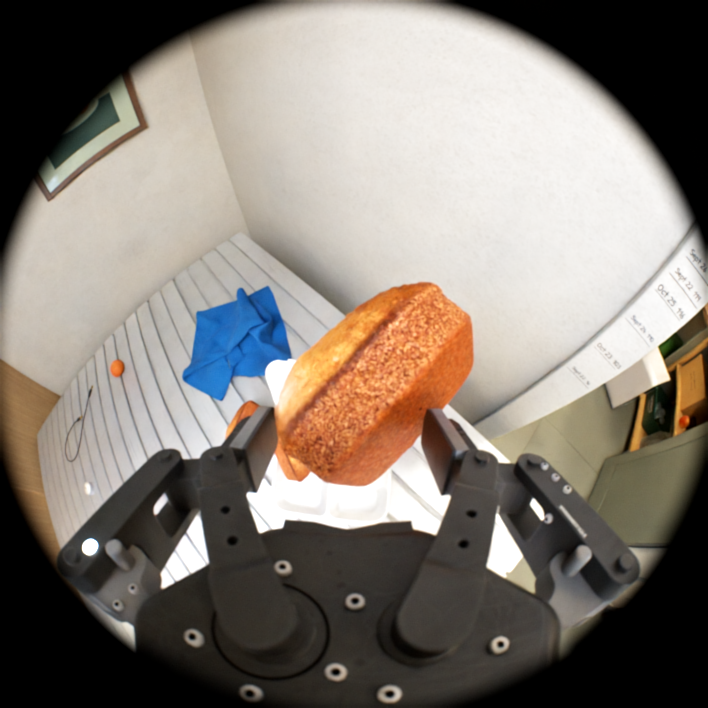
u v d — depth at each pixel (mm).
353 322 113
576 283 243
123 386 522
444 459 86
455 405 730
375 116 284
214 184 846
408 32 129
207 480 59
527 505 64
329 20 145
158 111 424
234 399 500
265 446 99
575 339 290
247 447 80
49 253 417
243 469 78
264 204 811
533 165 189
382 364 95
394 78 207
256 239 1157
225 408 491
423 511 390
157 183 649
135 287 866
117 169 473
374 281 642
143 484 50
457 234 358
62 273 513
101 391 511
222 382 515
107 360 561
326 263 776
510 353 429
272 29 185
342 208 526
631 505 563
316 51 214
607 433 1085
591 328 256
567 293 263
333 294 897
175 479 61
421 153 292
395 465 433
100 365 554
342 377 96
